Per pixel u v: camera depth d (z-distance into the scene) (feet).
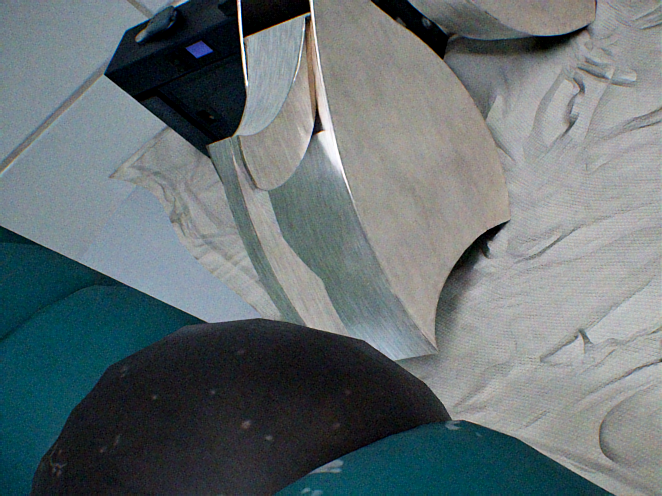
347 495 0.168
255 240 1.015
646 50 1.313
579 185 1.235
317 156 1.077
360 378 0.193
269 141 1.033
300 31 1.084
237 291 1.469
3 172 2.184
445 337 1.203
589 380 1.060
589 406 1.041
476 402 1.122
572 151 1.276
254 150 1.018
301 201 1.094
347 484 0.170
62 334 0.206
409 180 1.137
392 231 1.099
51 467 0.190
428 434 0.182
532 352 1.121
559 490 0.175
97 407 0.190
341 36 1.105
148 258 1.655
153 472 0.182
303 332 0.203
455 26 1.361
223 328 0.203
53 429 0.194
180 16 1.546
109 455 0.185
